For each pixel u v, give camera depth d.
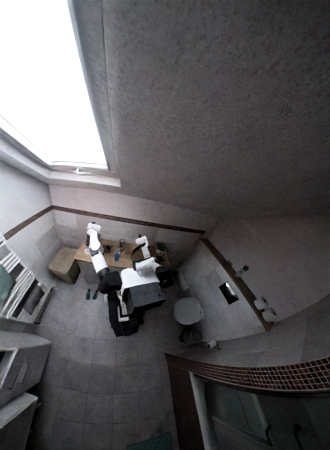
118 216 1.109
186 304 0.925
